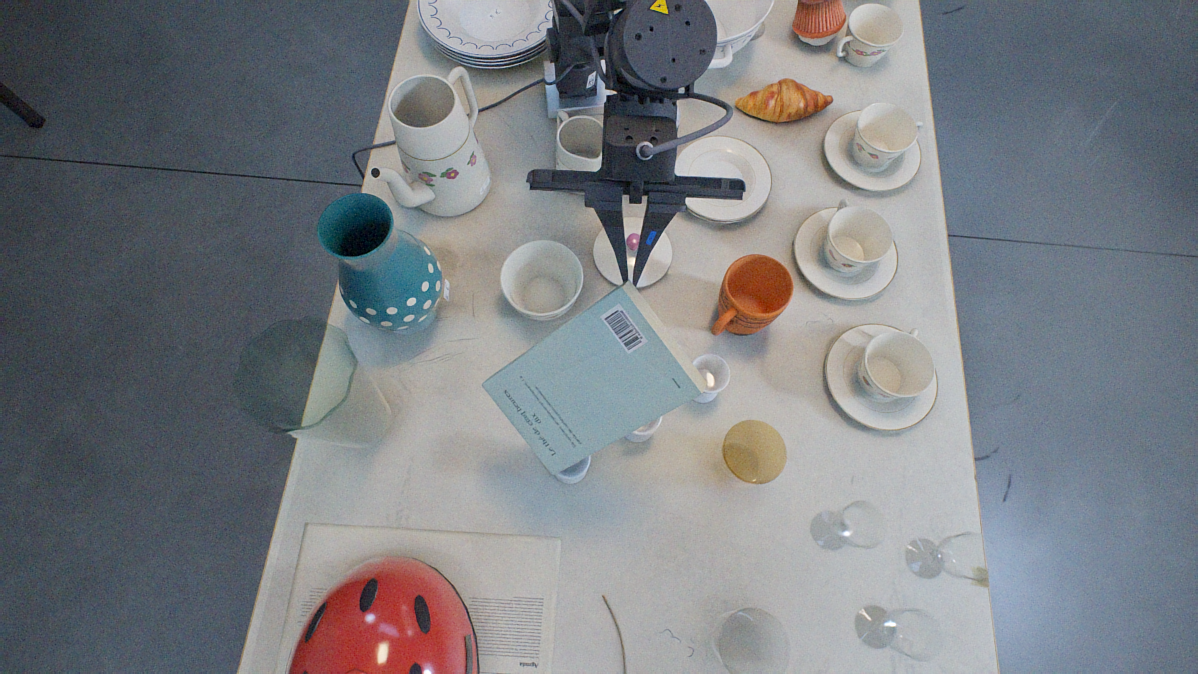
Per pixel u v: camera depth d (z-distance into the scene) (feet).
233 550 4.666
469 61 3.032
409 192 2.575
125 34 6.366
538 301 2.728
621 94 1.598
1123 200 5.793
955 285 5.475
